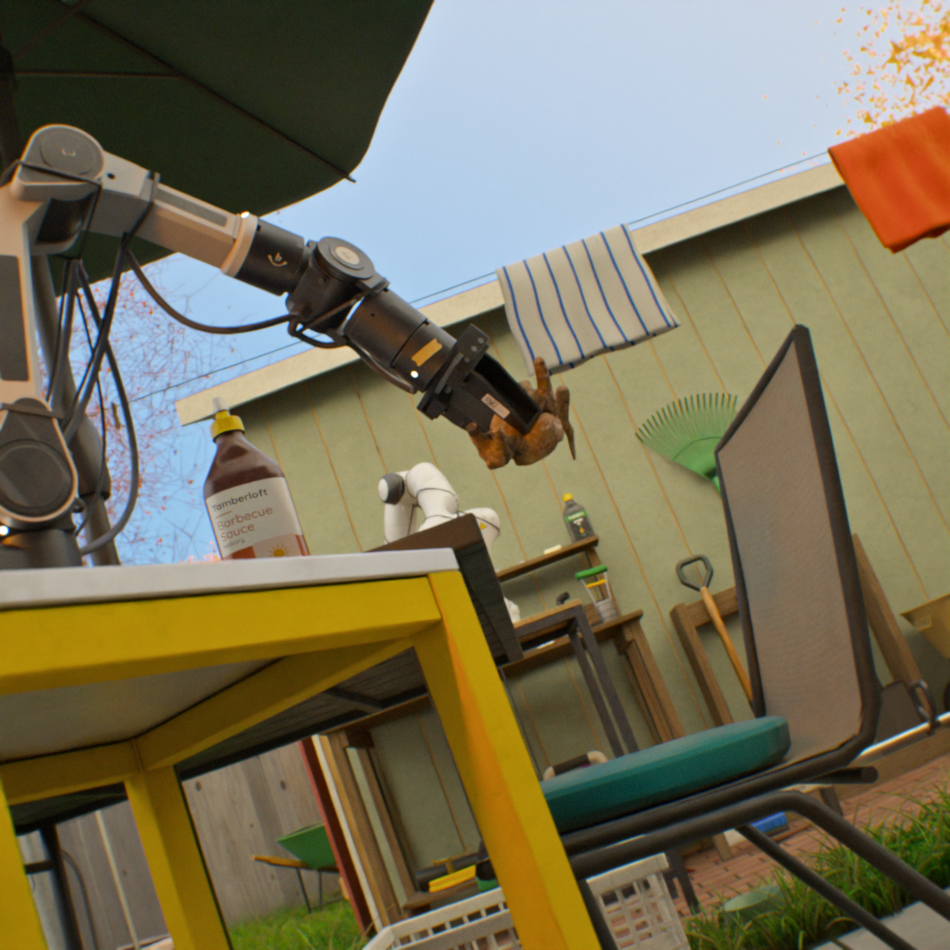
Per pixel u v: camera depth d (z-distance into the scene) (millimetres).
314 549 3988
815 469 1110
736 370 4026
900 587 3729
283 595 526
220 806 7109
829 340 4024
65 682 431
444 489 3004
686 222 4039
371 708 1668
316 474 4072
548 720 3725
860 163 2461
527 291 2444
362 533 3987
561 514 3933
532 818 587
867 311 4043
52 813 1712
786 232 4172
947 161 2452
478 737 597
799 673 1247
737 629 3749
